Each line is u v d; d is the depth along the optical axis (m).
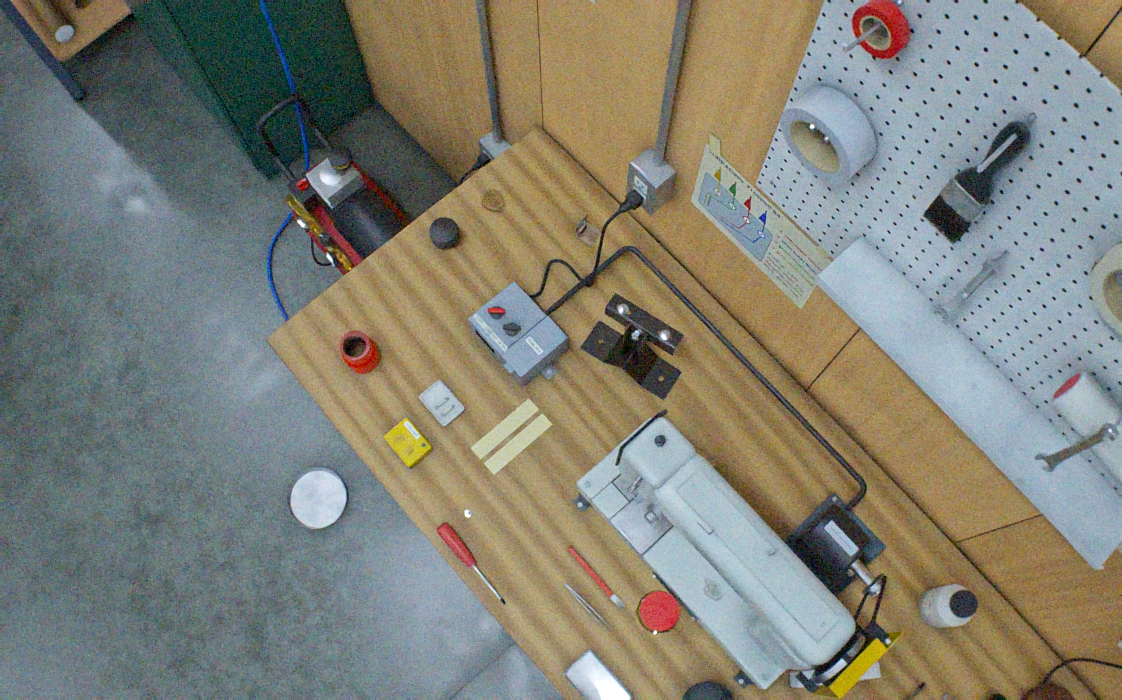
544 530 1.767
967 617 1.572
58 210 2.994
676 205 1.770
